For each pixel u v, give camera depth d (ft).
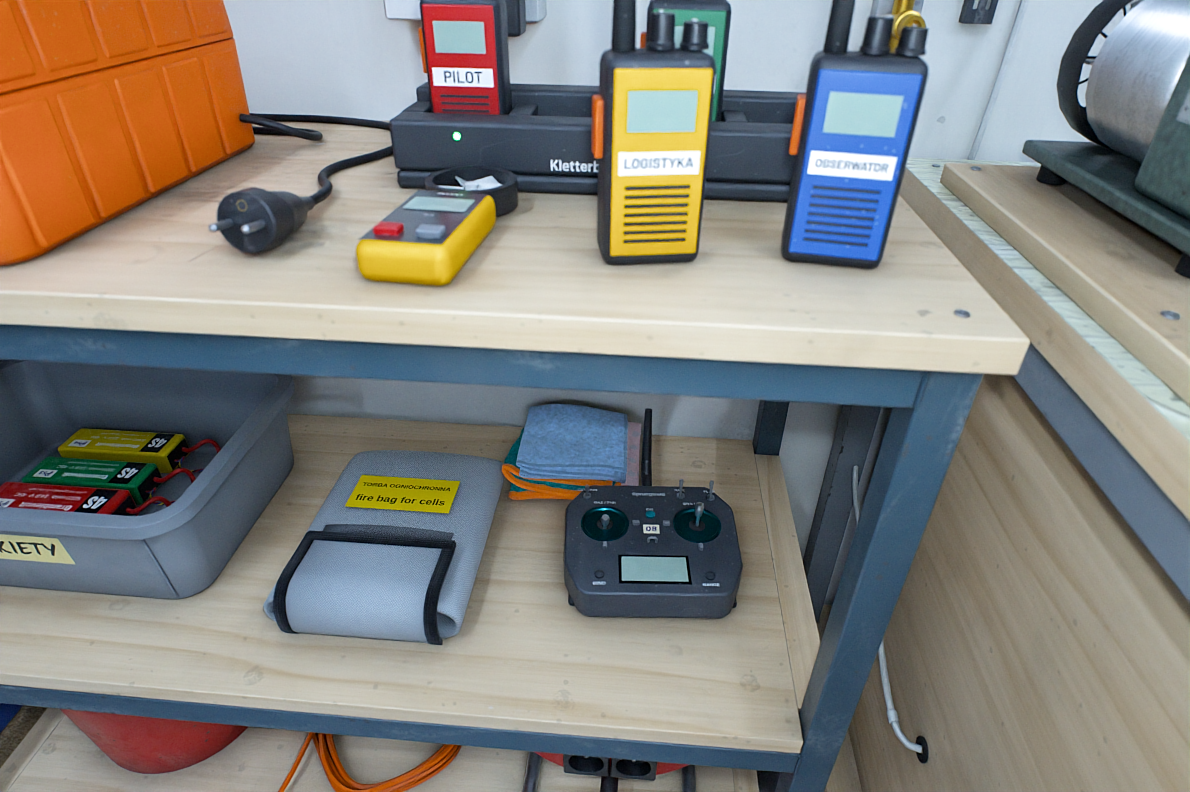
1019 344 1.111
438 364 1.258
